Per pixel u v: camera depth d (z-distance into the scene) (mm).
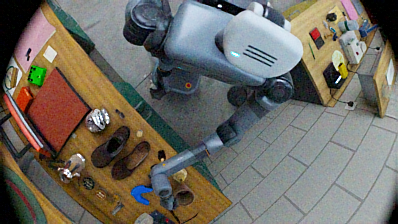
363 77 755
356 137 815
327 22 1035
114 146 889
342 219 586
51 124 756
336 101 1124
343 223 567
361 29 1099
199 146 754
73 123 793
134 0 381
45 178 733
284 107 1632
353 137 835
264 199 1048
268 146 1407
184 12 386
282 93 525
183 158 744
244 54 258
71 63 751
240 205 1148
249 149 1555
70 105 768
